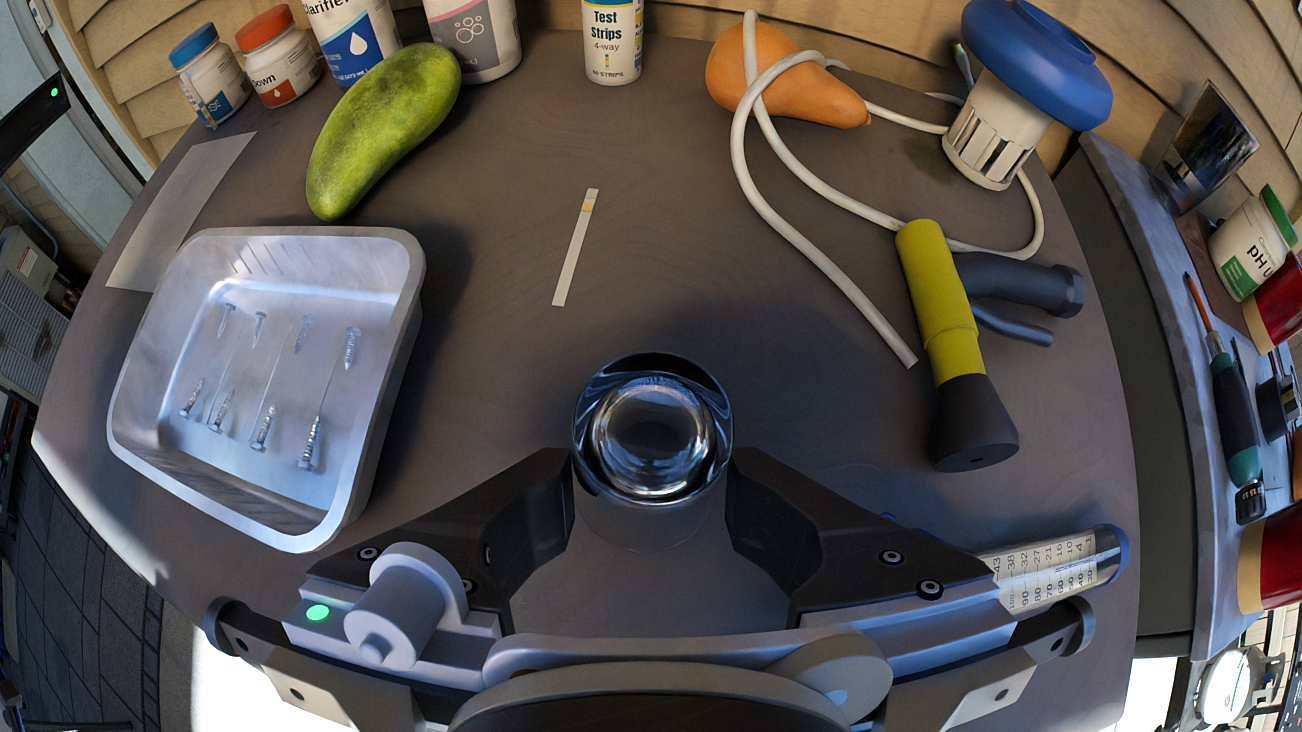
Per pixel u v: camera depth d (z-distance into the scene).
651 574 0.174
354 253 0.204
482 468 0.191
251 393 0.199
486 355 0.214
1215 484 0.139
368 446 0.170
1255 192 0.199
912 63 0.343
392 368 0.185
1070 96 0.164
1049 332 0.200
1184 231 0.245
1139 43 0.194
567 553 0.177
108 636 0.641
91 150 0.710
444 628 0.065
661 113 0.293
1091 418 0.204
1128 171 0.271
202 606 0.147
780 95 0.254
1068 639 0.055
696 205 0.256
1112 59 0.234
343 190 0.226
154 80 0.369
